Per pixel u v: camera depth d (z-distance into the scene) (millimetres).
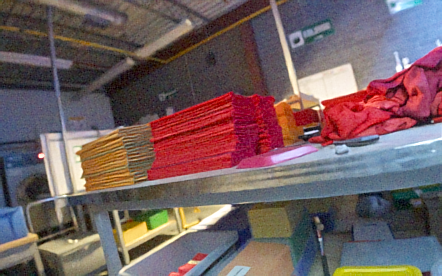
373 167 404
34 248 1661
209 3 4077
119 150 955
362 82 3445
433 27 2837
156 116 5491
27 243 1621
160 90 5692
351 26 3439
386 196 1980
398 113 669
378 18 3223
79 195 983
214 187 594
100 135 2985
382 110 694
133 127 997
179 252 1338
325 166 449
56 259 1758
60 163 2517
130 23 4115
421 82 600
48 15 2628
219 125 801
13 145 4547
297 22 3868
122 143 927
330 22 3590
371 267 782
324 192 529
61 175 2499
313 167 462
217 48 4743
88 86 5083
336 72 3615
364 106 789
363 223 1486
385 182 460
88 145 1098
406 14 3011
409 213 1522
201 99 5068
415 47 3008
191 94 5199
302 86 3917
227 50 4629
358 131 657
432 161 353
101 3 3355
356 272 793
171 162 893
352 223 1647
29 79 4291
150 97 5899
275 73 4159
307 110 1405
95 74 5883
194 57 5067
